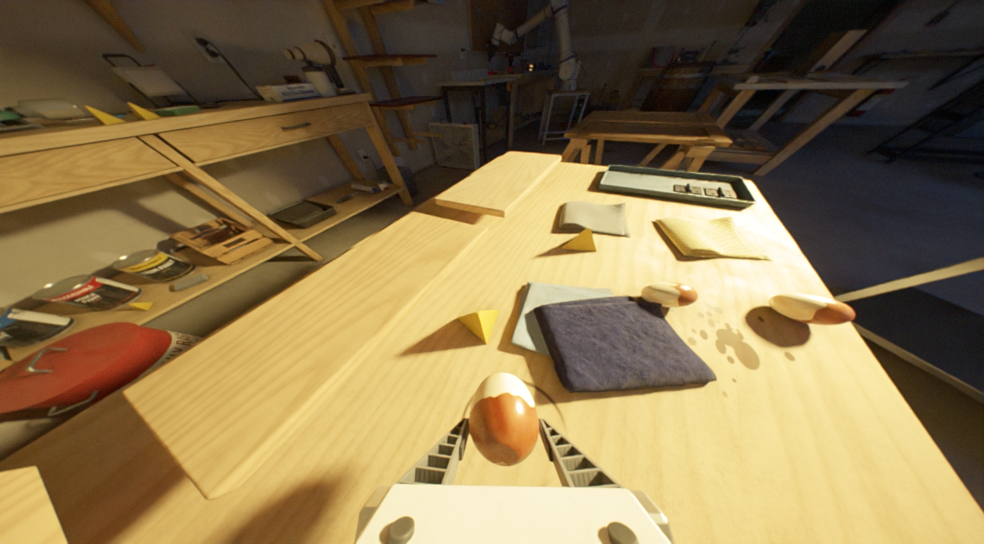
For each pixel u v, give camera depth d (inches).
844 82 56.19
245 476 5.13
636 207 17.50
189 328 40.43
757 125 97.24
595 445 6.81
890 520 5.52
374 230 62.84
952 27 95.48
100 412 8.01
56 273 36.10
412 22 66.68
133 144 26.15
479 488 2.38
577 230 15.27
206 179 32.40
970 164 80.99
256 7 41.43
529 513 2.07
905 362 31.52
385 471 6.55
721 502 5.85
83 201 35.40
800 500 5.82
